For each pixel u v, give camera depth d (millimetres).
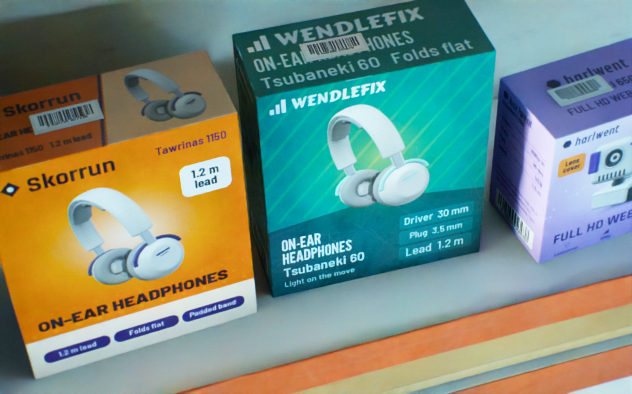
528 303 947
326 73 840
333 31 874
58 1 930
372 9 892
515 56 1108
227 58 1012
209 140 820
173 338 935
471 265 981
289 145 859
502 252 990
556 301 956
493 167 1003
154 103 822
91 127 806
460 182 931
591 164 925
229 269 908
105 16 951
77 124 808
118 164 806
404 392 1377
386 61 848
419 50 856
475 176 931
